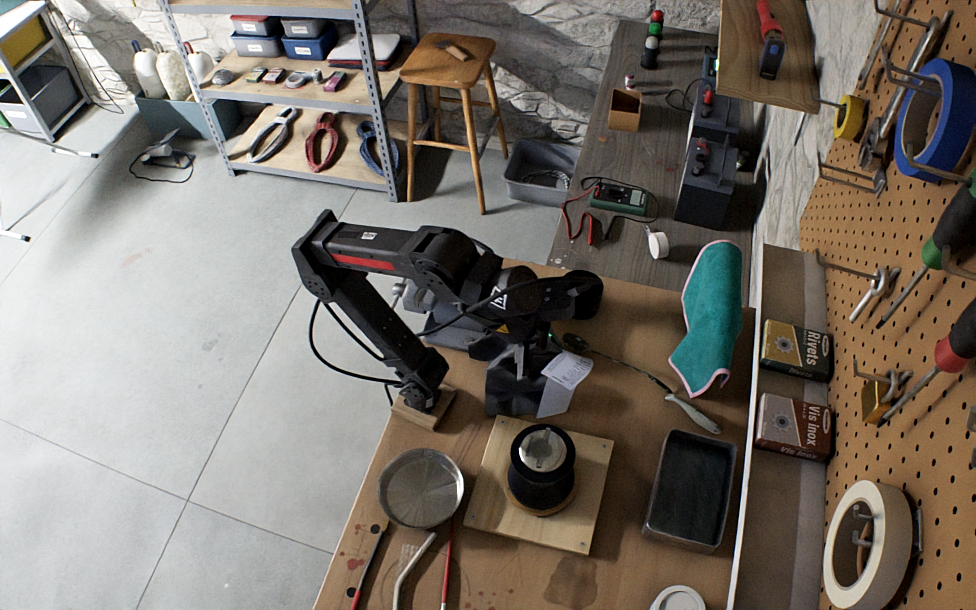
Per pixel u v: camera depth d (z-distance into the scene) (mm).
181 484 2087
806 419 710
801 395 760
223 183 2993
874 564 448
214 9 2231
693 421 1211
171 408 2267
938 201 538
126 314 2537
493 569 1059
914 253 577
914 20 563
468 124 2468
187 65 2496
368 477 1164
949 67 476
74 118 3448
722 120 1691
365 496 1142
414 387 1116
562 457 1014
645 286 1407
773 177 1495
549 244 2684
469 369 1297
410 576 1054
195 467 2126
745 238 1643
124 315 2534
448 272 812
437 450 1194
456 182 2924
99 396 2300
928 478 460
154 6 2830
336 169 2861
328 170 2860
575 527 1081
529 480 1007
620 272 1586
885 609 467
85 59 3035
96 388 2322
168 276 2653
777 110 1570
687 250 1623
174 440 2188
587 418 1224
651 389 1256
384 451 1195
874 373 624
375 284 2587
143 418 2242
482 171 2962
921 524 449
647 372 1279
